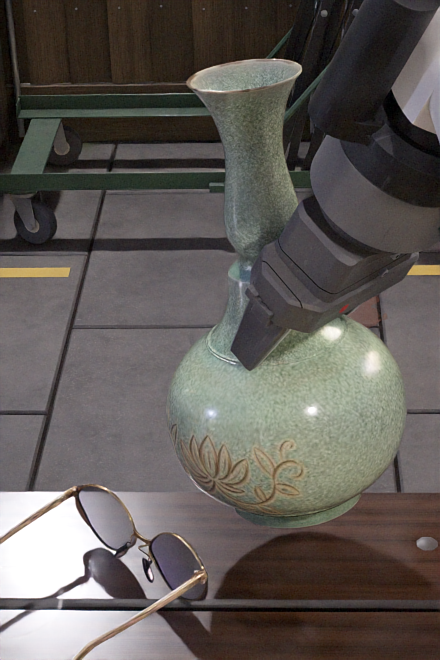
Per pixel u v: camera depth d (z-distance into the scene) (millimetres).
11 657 927
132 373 2635
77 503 1021
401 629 939
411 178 762
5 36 3423
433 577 982
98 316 2818
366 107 744
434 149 759
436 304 2820
